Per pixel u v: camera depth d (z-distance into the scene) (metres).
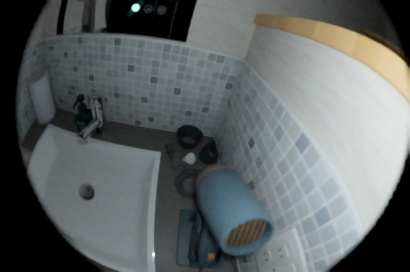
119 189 0.358
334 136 0.138
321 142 0.156
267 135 0.262
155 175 0.356
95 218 0.244
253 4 0.347
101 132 0.401
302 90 0.204
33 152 0.189
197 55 0.407
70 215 0.196
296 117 0.198
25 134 0.203
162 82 0.438
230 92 0.487
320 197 0.125
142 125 0.515
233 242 0.114
